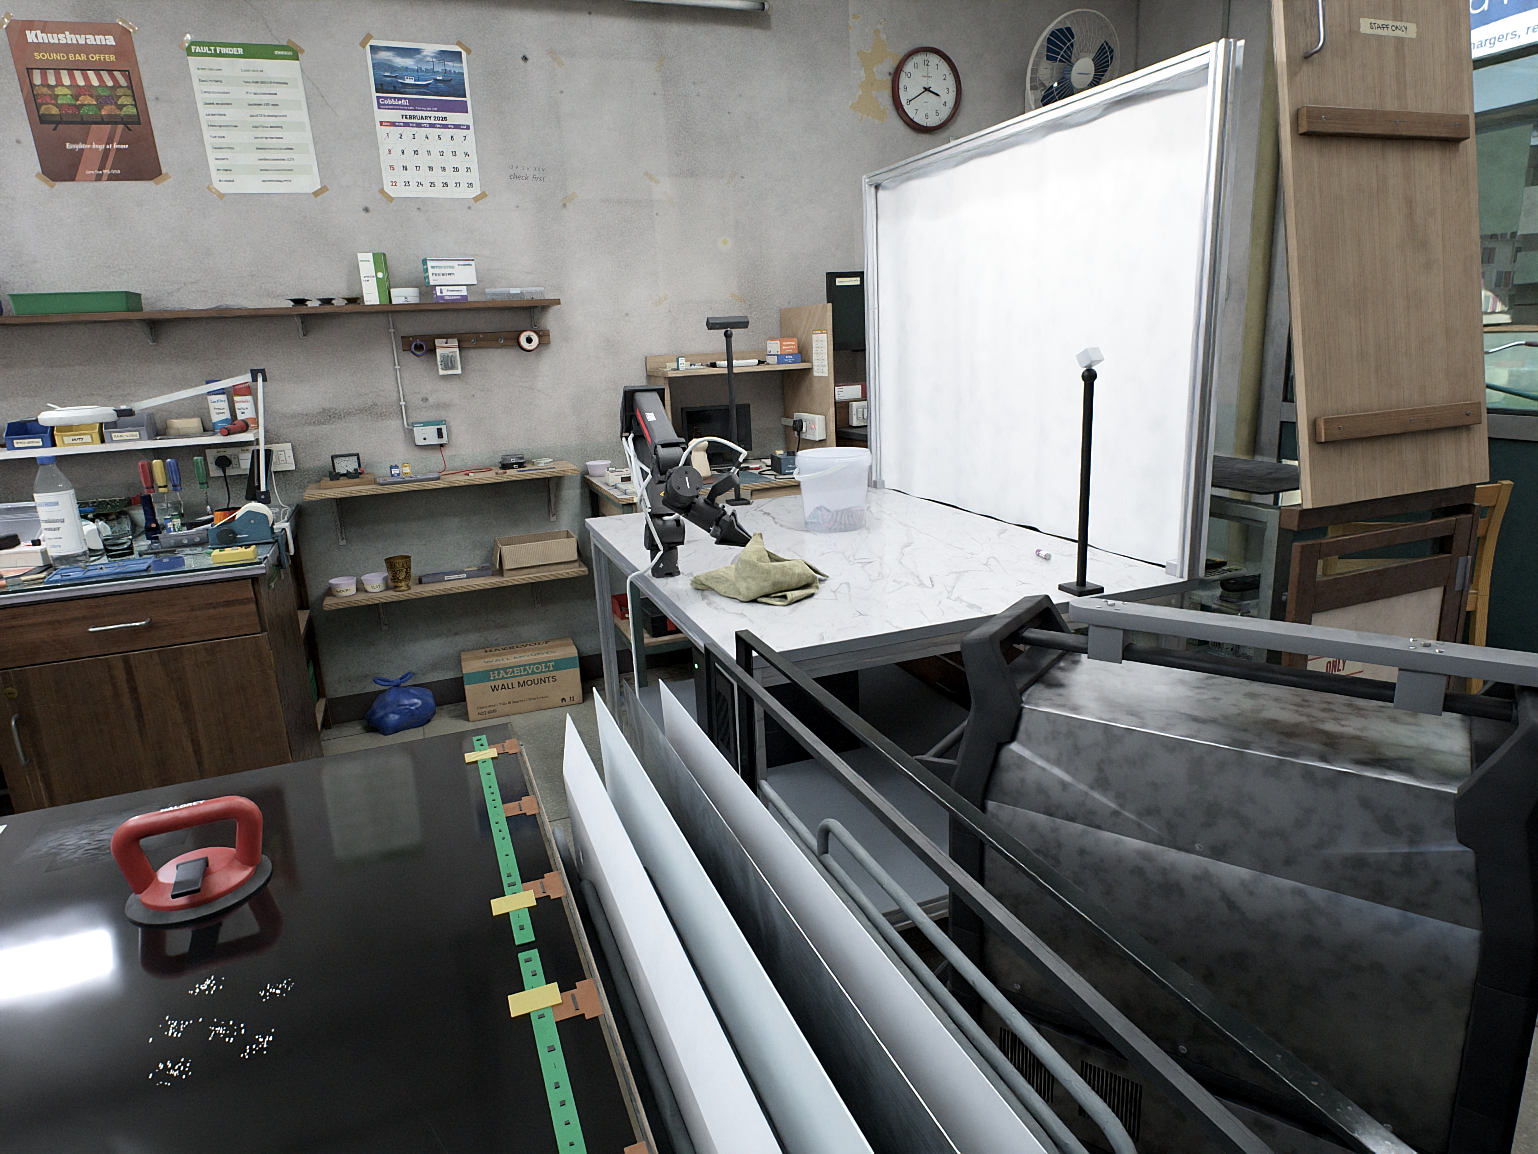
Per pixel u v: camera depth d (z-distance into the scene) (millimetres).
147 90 2714
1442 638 1898
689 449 1812
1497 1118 966
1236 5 3443
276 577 2493
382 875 852
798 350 3449
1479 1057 963
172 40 2710
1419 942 978
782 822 2041
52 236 2705
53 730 2149
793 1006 748
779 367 3308
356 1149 560
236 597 2232
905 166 2556
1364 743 1069
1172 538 1874
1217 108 1583
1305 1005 1063
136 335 2832
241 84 2793
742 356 3534
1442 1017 982
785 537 2331
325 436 3085
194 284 2859
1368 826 998
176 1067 632
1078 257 2021
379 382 3110
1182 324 1777
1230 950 1100
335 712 3287
